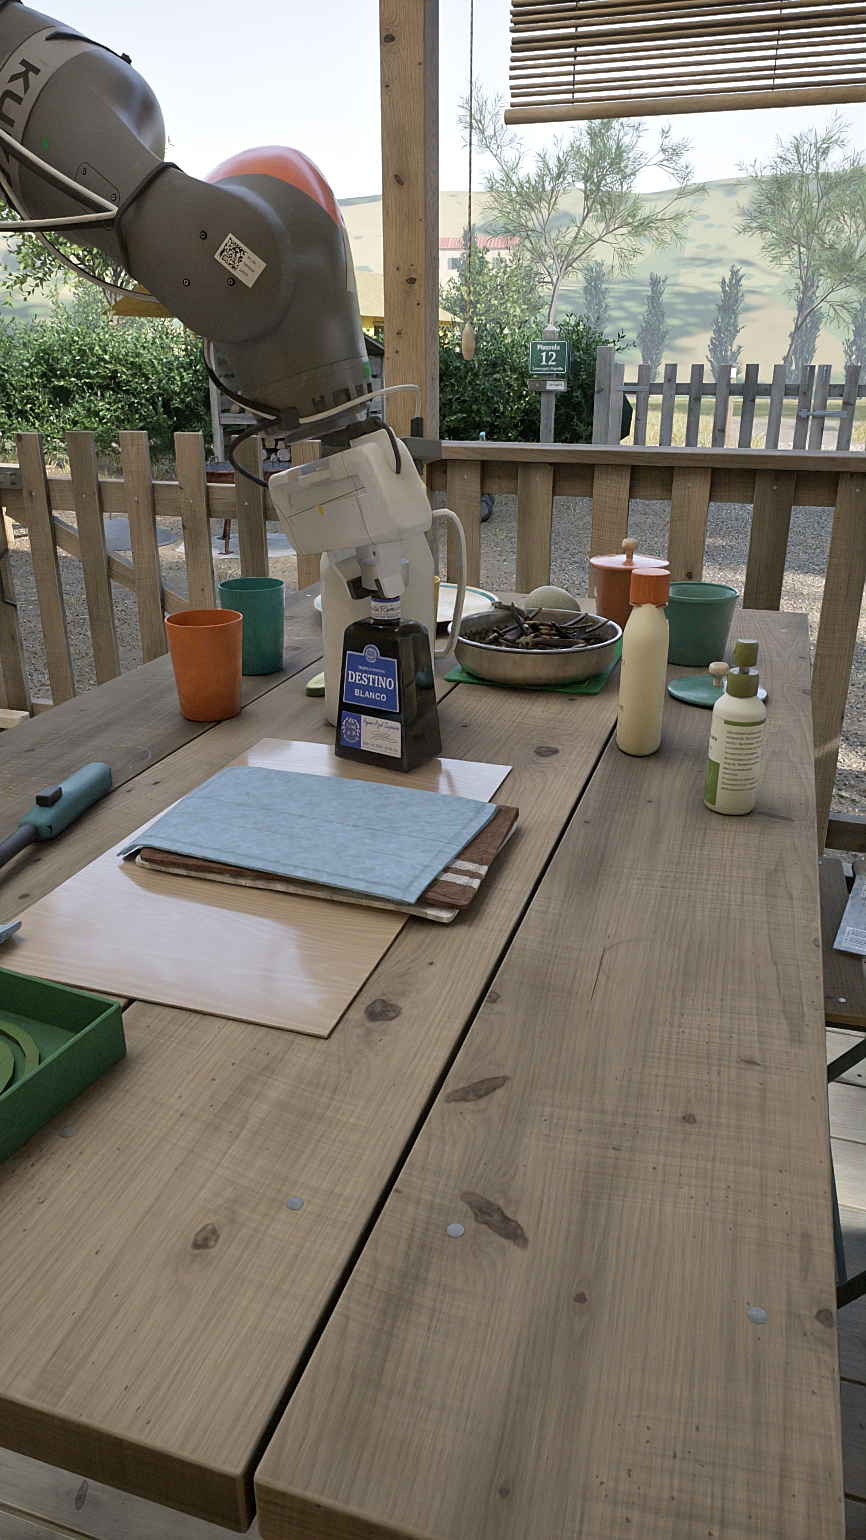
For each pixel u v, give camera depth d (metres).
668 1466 0.345
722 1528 0.326
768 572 2.036
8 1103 0.471
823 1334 0.391
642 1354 0.383
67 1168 0.470
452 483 2.168
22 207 0.805
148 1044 0.555
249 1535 1.031
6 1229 0.438
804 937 0.657
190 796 0.817
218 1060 0.542
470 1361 0.380
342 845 0.727
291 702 1.098
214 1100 0.513
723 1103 0.511
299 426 0.787
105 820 0.821
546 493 2.115
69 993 0.547
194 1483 0.351
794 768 0.925
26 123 0.750
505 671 1.120
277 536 6.623
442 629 1.390
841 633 2.034
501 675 1.125
